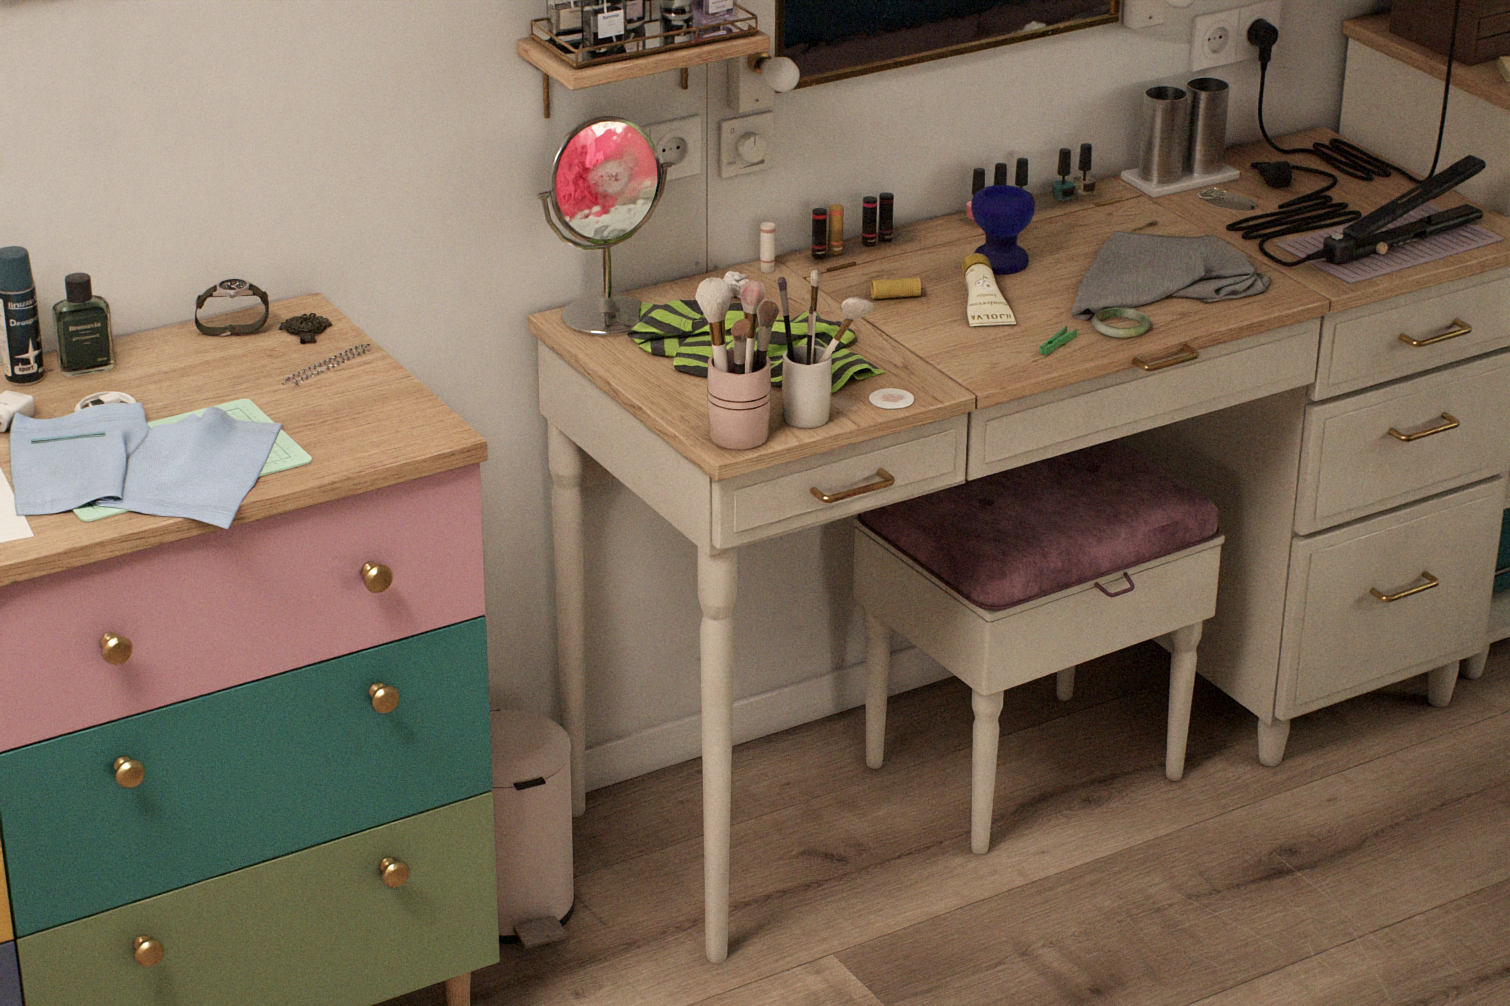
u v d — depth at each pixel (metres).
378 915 3.736
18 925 3.473
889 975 4.070
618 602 4.336
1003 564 4.102
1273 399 4.256
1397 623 4.460
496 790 4.008
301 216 3.821
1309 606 4.346
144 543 3.336
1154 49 4.419
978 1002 4.021
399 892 3.738
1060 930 4.158
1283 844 4.337
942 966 4.087
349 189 3.840
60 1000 3.546
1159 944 4.132
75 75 3.589
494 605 4.226
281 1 3.685
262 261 3.819
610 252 3.987
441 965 3.821
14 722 3.360
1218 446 4.392
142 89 3.640
